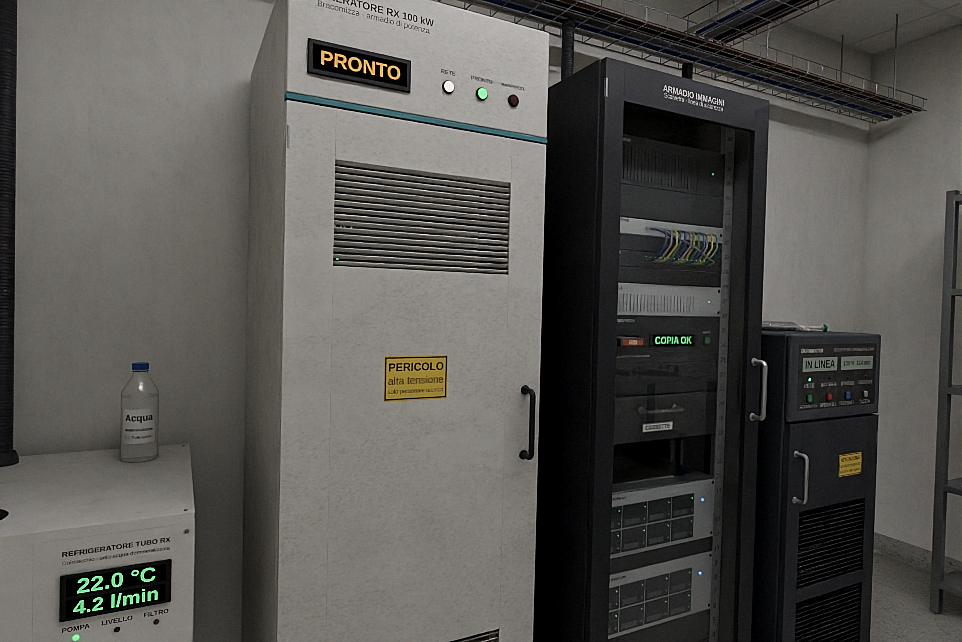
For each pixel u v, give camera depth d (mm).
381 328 1275
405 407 1306
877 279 3200
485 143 1377
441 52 1320
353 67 1225
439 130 1324
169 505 1207
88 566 1093
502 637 1438
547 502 1629
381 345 1276
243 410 1817
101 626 1106
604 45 2407
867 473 1947
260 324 1483
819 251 3084
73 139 1599
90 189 1620
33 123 1558
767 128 1704
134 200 1669
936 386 2945
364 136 1246
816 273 3078
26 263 1560
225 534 1804
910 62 3069
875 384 1953
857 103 2863
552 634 1600
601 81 1447
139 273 1679
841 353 1862
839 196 3148
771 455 1809
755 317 1704
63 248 1596
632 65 1469
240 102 1787
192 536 1172
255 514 1524
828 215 3110
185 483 1351
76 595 1081
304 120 1189
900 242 3100
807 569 1823
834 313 3158
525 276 1438
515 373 1433
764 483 1829
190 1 1718
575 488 1516
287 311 1185
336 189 1231
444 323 1343
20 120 1546
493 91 1383
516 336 1431
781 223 2940
